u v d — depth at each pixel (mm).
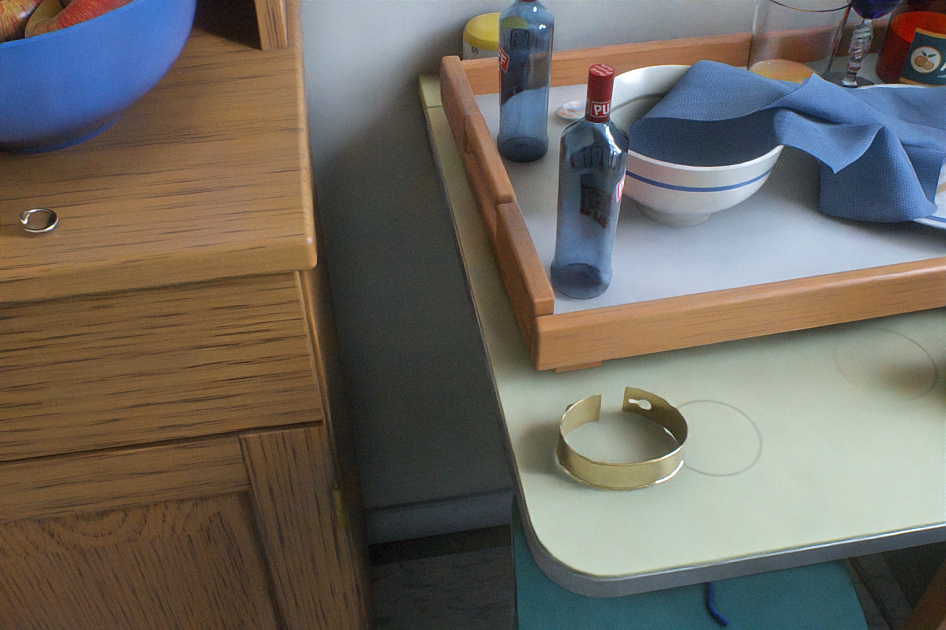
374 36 846
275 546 730
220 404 612
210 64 668
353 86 876
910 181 625
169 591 751
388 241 1009
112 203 544
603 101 513
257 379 602
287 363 597
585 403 548
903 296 588
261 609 800
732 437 554
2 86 485
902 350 606
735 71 659
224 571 747
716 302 558
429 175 959
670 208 610
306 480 681
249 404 617
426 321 1099
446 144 788
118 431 613
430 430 1235
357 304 1063
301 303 566
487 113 768
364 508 1285
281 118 612
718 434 556
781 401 575
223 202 544
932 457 542
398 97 892
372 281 1043
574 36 880
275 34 680
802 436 554
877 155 626
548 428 561
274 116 614
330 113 892
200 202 544
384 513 1326
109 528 688
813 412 568
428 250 1027
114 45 506
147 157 580
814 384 585
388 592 1308
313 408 630
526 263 565
